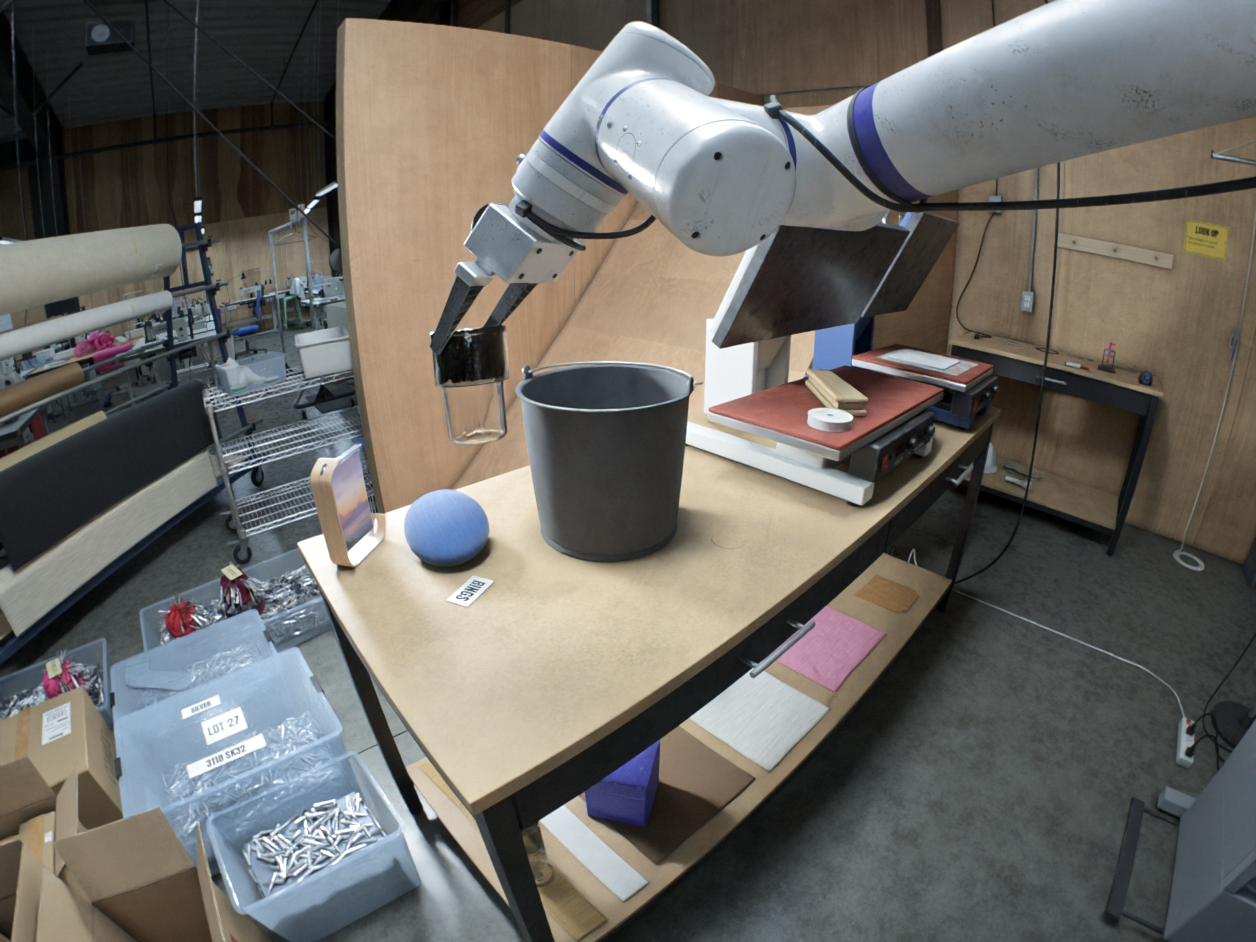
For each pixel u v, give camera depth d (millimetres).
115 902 606
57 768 864
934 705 1609
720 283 2524
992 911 918
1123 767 1194
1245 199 1634
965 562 2383
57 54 4330
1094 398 2225
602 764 673
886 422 1118
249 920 809
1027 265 2718
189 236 8747
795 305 1199
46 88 4906
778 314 1179
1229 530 2076
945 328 3166
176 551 2443
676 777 1274
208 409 2104
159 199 8049
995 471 2937
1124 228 2207
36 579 1483
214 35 5831
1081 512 2431
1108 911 774
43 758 874
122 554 2029
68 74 4920
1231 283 1823
